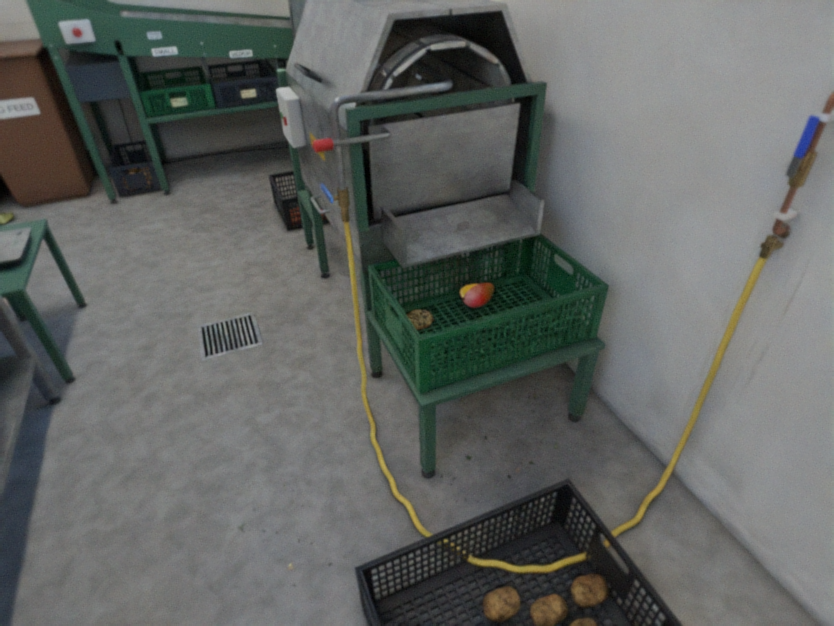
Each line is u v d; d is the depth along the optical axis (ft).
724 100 3.812
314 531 4.906
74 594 4.488
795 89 3.348
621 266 5.271
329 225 9.924
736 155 3.832
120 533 4.934
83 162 11.282
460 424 5.912
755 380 4.158
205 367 6.781
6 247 6.261
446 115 4.968
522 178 5.806
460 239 5.212
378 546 4.773
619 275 5.332
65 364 6.466
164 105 10.434
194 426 5.978
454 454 5.580
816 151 3.262
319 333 7.294
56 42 9.150
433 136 5.044
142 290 8.271
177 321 7.593
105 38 9.387
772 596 4.345
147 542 4.855
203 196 11.139
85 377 6.680
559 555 4.630
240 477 5.408
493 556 4.637
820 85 3.210
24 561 4.735
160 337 7.303
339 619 4.278
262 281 8.403
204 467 5.519
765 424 4.173
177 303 7.960
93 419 6.099
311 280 8.393
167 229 9.944
